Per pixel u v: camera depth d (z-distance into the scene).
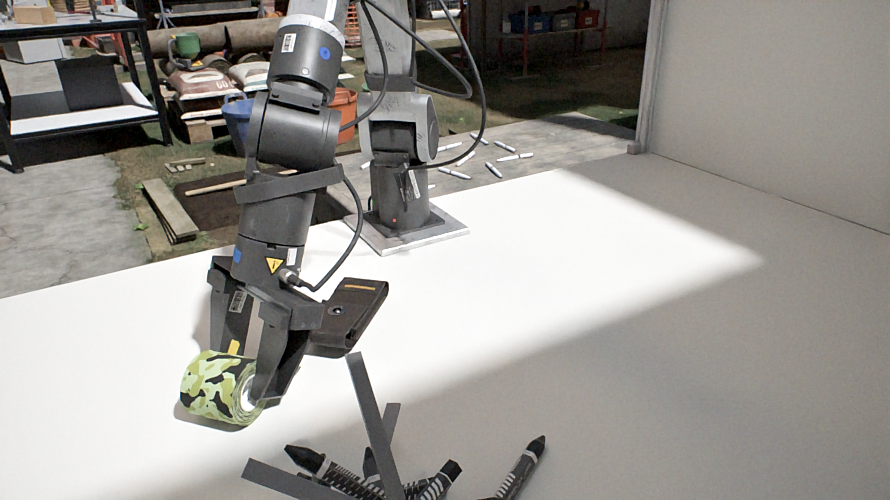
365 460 0.444
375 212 0.891
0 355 0.629
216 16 8.854
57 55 7.210
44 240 2.875
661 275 0.750
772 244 0.817
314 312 0.502
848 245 0.811
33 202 3.296
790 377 0.576
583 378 0.580
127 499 0.464
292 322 0.493
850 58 0.823
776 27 0.899
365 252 0.818
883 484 0.464
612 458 0.491
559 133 2.285
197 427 0.531
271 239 0.514
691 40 1.028
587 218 0.902
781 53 0.902
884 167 0.820
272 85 0.533
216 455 0.502
